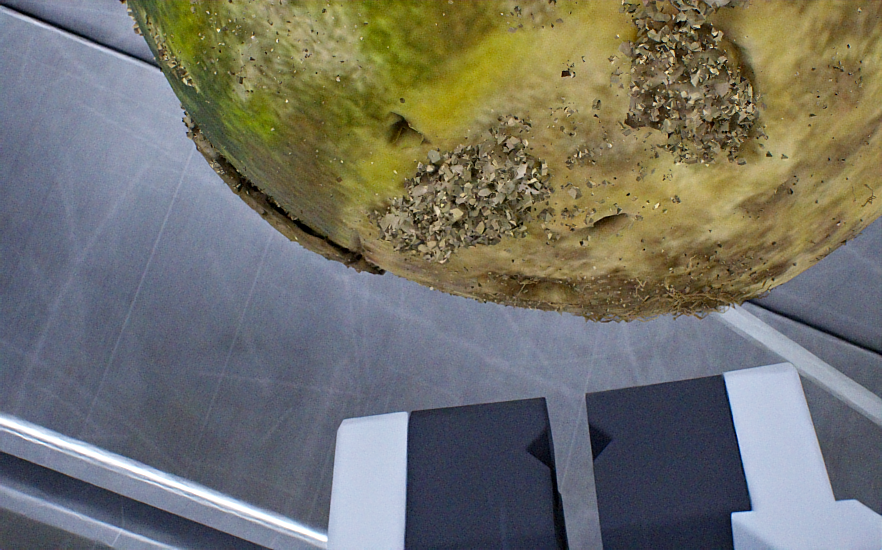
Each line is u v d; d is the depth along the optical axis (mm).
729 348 406
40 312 362
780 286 407
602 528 112
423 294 389
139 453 355
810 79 183
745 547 111
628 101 180
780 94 183
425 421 124
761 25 178
